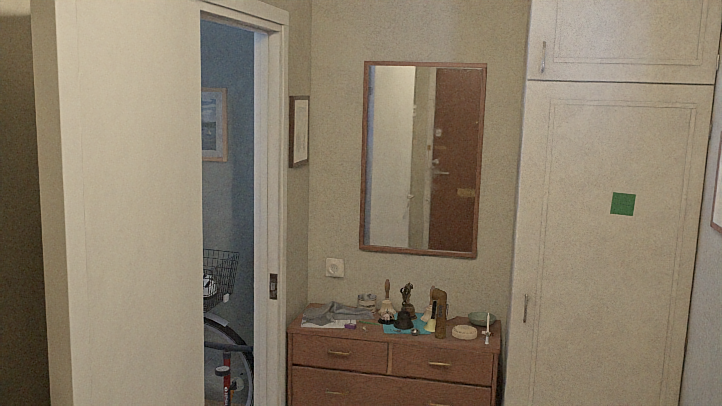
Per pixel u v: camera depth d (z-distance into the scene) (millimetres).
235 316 3715
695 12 2215
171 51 1601
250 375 3352
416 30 2987
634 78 2284
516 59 2922
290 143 2850
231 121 3542
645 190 2333
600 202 2369
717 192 2103
